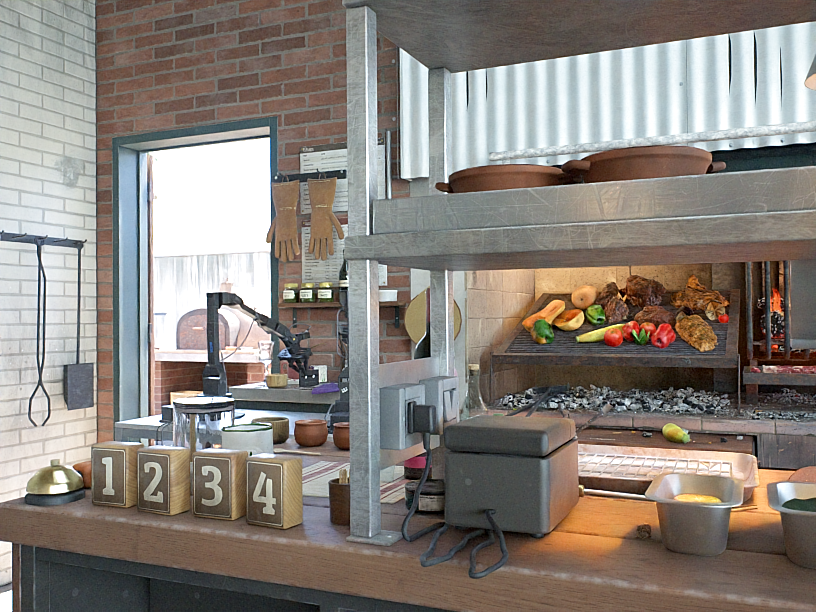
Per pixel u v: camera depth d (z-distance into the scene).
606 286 3.804
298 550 0.973
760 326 3.369
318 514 1.102
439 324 1.223
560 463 1.016
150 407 4.112
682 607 0.790
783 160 2.842
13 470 3.517
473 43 1.120
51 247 3.721
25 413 3.580
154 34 3.839
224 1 3.670
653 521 1.049
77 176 3.872
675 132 2.770
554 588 0.843
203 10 3.721
